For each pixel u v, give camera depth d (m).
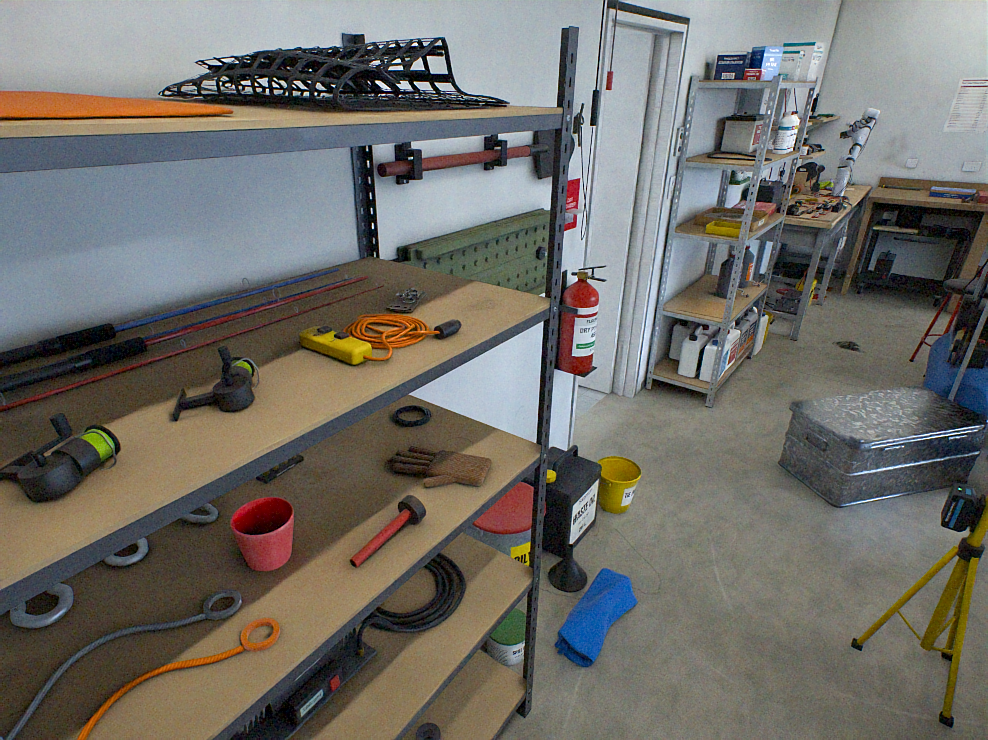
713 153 3.491
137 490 0.681
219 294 1.289
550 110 1.089
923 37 5.291
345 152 1.459
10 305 1.000
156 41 1.071
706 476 3.021
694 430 3.422
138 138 0.553
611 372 3.729
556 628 2.163
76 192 1.032
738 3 3.394
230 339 1.075
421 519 1.192
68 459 0.669
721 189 4.062
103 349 0.964
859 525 2.712
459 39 1.676
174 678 0.897
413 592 1.570
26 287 1.011
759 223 3.488
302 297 1.251
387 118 0.783
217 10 1.140
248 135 0.636
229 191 1.247
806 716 1.893
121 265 1.118
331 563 1.107
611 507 2.726
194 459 0.737
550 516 2.428
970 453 2.922
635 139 3.154
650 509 2.777
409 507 1.181
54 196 1.009
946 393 3.240
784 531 2.662
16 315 1.010
